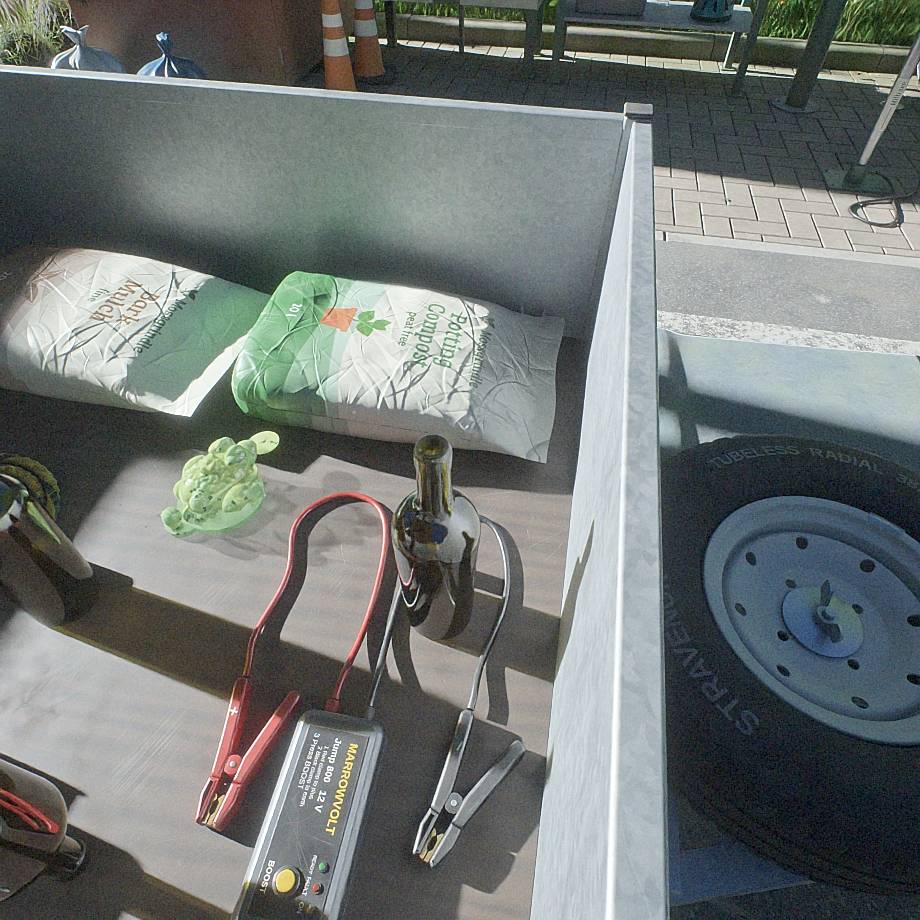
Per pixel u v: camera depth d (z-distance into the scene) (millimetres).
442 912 519
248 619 697
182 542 765
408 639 682
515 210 901
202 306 947
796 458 729
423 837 536
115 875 534
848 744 520
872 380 1611
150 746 605
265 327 850
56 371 851
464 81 3156
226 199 984
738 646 594
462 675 655
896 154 2587
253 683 648
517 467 852
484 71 3264
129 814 566
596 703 344
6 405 928
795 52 3323
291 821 528
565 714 493
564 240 921
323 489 823
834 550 703
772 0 3457
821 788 493
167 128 914
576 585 571
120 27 2848
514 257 958
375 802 574
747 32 2848
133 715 625
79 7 2818
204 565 744
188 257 1086
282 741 609
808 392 1578
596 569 439
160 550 757
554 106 2929
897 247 2075
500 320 932
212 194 982
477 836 556
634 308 506
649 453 398
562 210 887
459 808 553
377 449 872
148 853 545
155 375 858
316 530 779
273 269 1068
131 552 755
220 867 539
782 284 1916
